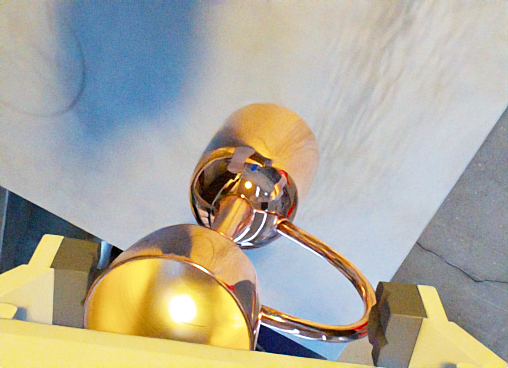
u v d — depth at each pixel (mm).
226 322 199
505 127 1296
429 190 325
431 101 301
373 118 315
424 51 290
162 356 140
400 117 310
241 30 314
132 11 328
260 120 261
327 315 390
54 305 181
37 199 421
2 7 352
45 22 348
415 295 189
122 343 142
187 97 343
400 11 284
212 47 323
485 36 278
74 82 363
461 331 177
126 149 375
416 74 296
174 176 374
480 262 1475
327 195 346
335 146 329
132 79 349
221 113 341
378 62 299
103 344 141
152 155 371
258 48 315
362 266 363
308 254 371
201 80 335
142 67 343
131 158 377
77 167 395
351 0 289
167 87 344
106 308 186
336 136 326
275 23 306
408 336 183
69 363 135
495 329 1557
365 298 221
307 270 377
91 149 384
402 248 348
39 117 384
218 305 202
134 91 352
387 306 184
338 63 306
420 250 1511
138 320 197
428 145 312
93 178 395
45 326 144
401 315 181
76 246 186
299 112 326
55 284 178
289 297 393
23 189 420
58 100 373
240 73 326
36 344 138
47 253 181
